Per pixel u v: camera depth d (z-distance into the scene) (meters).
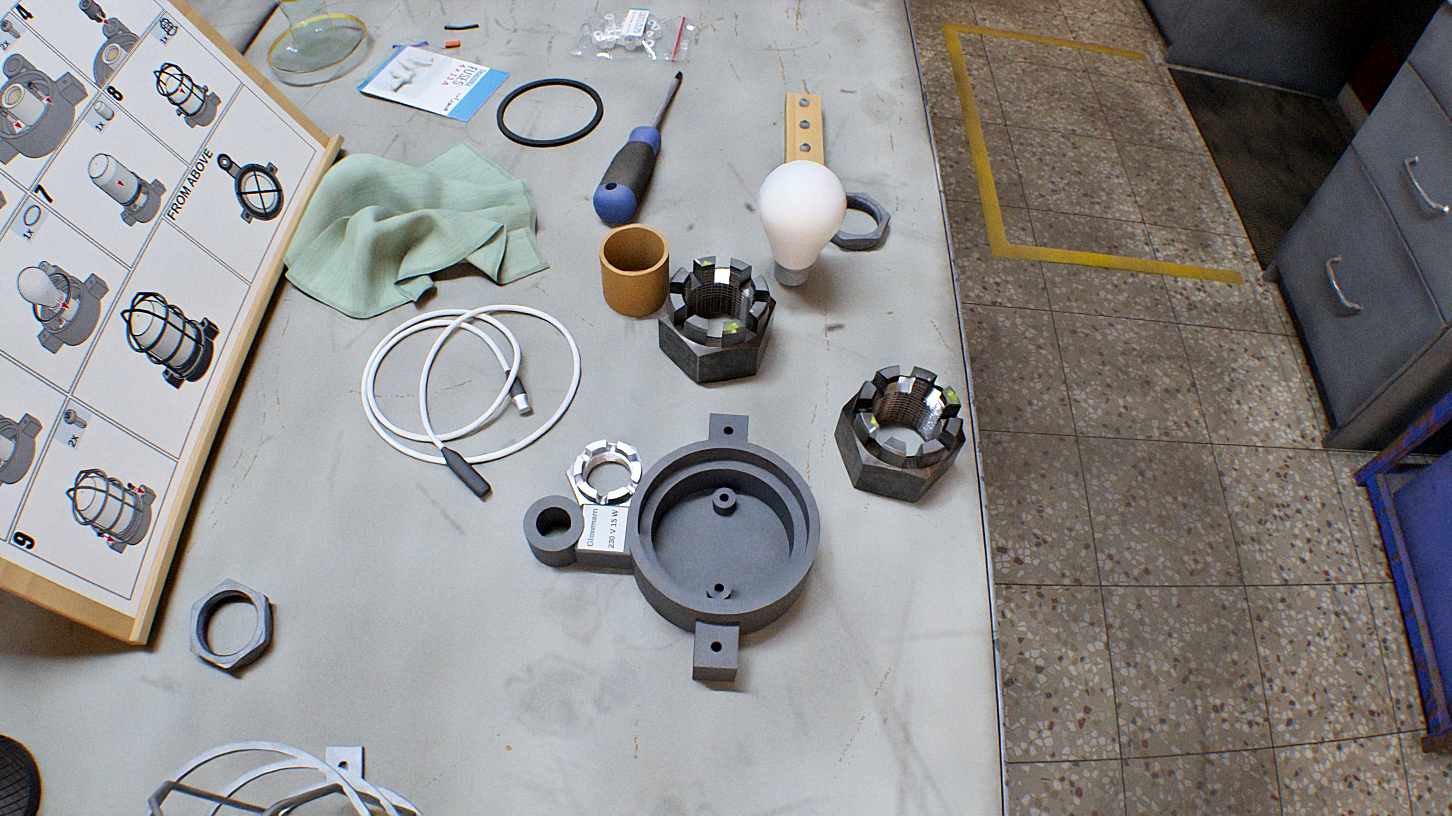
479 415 0.556
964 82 2.105
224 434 0.538
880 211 0.654
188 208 0.543
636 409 0.563
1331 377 1.495
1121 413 1.560
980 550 0.517
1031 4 2.364
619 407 0.564
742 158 0.701
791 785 0.436
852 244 0.642
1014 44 2.228
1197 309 1.718
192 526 0.500
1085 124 2.046
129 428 0.475
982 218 1.827
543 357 0.583
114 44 0.497
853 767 0.443
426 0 0.830
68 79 0.462
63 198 0.453
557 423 0.555
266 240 0.605
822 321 0.610
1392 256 1.314
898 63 0.789
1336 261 1.475
